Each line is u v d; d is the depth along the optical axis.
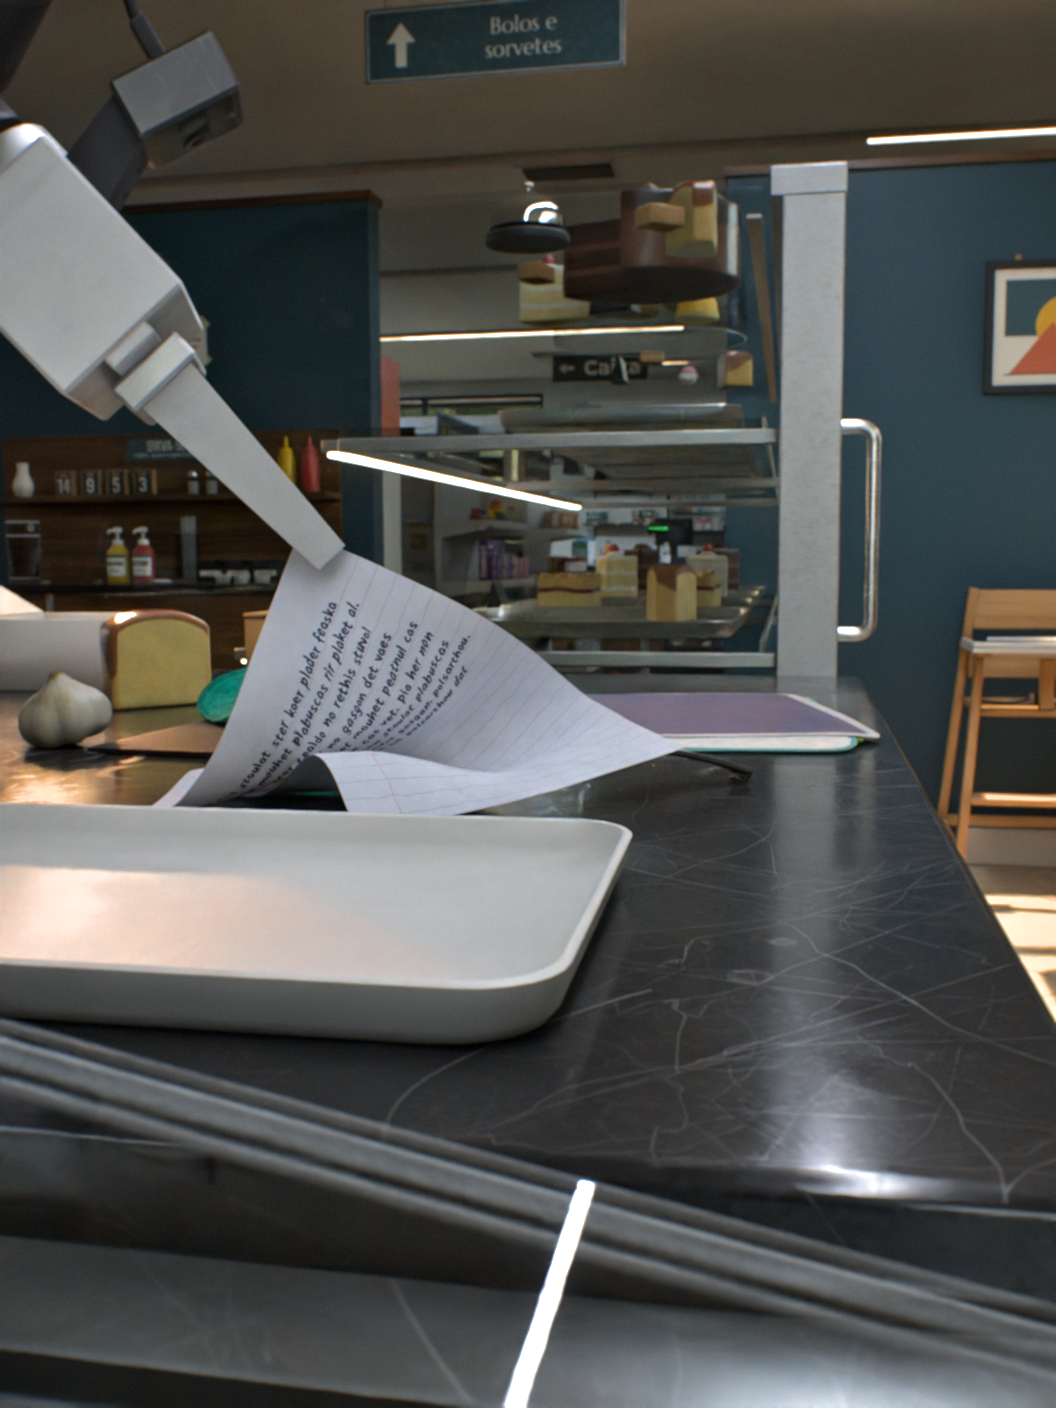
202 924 0.355
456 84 4.915
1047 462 4.154
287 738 0.513
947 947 0.341
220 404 0.495
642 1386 0.193
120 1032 0.283
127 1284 0.221
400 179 6.157
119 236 0.458
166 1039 0.279
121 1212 0.239
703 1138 0.230
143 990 0.278
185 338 0.540
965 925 0.361
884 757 0.661
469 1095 0.249
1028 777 4.270
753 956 0.334
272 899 0.381
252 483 0.505
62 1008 0.283
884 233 4.172
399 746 0.572
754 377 4.298
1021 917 3.683
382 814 0.439
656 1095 0.248
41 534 4.823
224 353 4.634
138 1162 0.238
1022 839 4.284
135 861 0.430
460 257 7.779
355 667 0.525
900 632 4.298
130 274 0.460
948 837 0.476
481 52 3.603
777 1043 0.274
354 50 4.574
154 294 0.462
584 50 3.550
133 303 0.461
